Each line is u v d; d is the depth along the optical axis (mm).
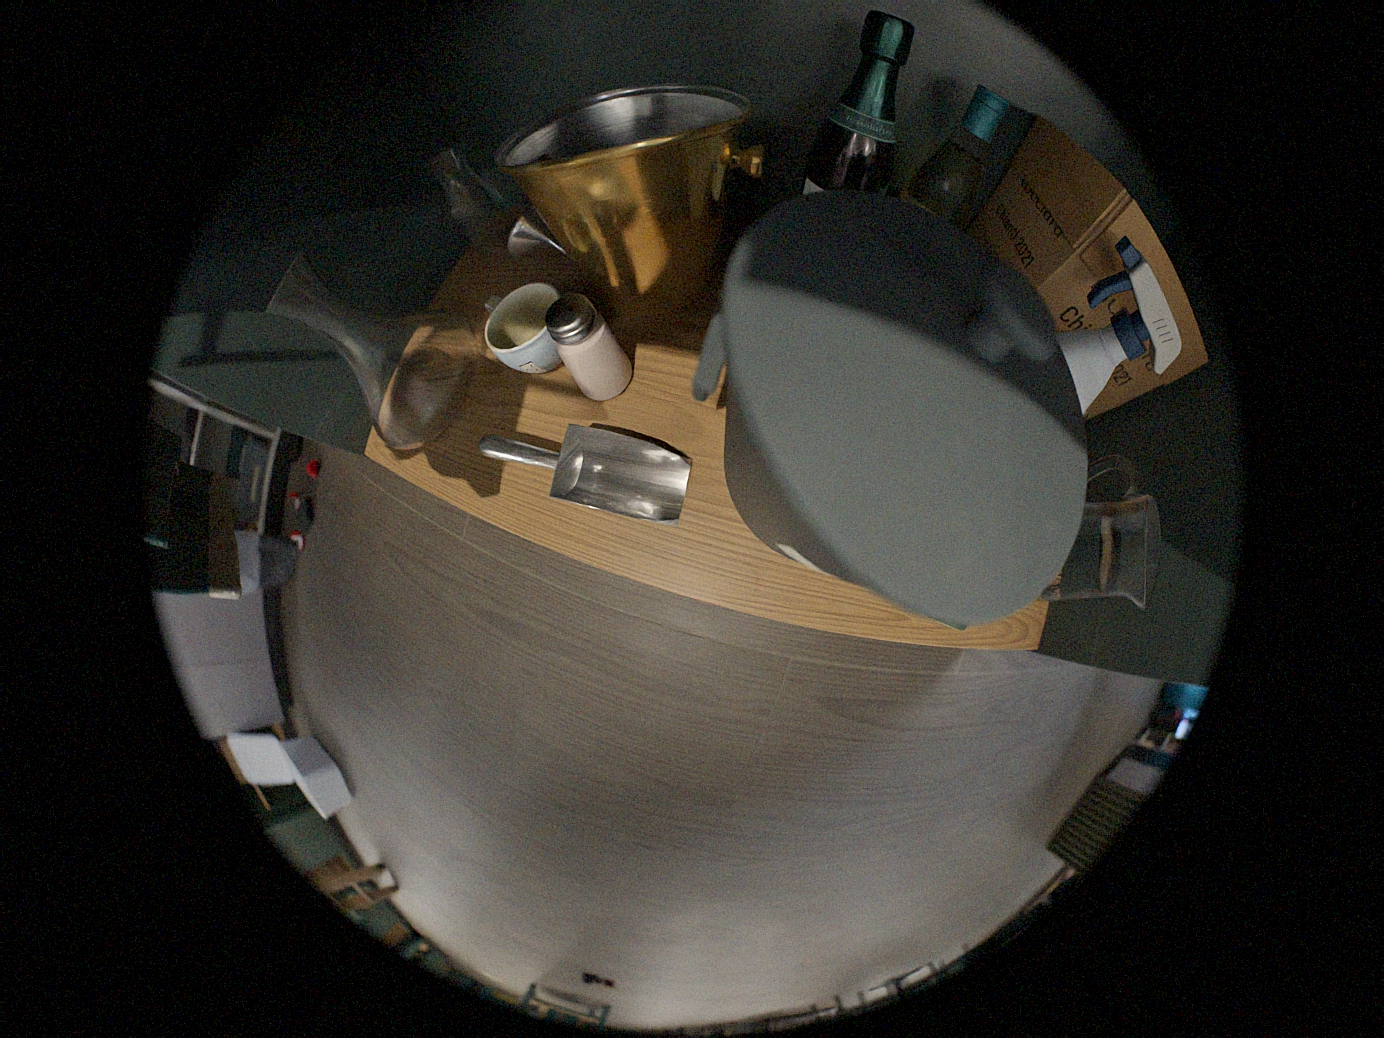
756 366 87
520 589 429
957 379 78
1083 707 263
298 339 151
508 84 145
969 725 337
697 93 151
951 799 294
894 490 77
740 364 88
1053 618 214
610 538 280
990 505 73
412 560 444
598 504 260
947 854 231
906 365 81
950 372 79
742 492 187
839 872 276
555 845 321
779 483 85
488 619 422
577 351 223
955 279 87
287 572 414
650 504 278
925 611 73
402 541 452
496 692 397
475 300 347
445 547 446
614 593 424
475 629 419
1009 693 337
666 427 296
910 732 352
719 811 344
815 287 90
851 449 80
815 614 259
